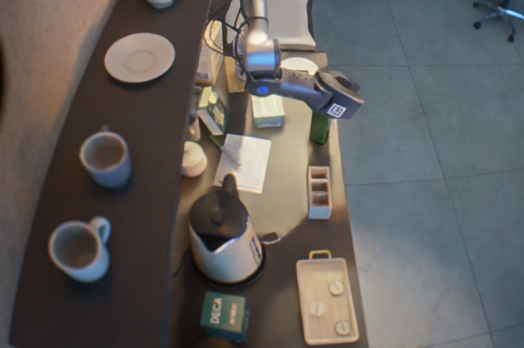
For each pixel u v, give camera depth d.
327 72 1.017
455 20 3.427
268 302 0.799
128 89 0.598
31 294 0.306
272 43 0.877
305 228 0.980
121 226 0.418
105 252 0.351
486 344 1.391
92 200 0.435
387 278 1.674
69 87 0.552
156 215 0.442
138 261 0.387
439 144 2.377
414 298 1.594
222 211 0.765
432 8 3.528
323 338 0.736
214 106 1.165
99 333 0.300
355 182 2.111
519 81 2.898
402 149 2.324
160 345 0.310
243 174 1.088
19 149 0.388
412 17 3.388
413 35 3.200
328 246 0.945
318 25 3.160
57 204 0.415
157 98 0.596
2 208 0.326
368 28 3.204
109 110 0.558
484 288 1.639
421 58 2.994
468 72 2.925
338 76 1.030
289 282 0.850
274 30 1.605
